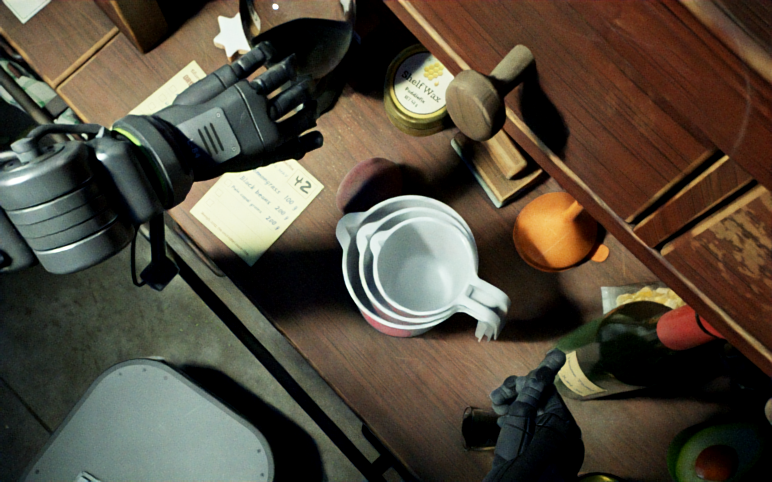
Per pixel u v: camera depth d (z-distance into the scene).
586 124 0.269
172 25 0.793
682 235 0.277
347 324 0.750
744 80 0.165
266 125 0.514
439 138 0.769
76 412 1.410
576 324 0.741
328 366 0.746
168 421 1.401
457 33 0.296
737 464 0.673
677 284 0.302
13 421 1.666
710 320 0.304
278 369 0.756
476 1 0.271
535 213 0.729
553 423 0.449
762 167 0.179
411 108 0.741
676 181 0.255
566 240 0.713
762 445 0.688
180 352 1.670
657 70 0.182
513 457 0.444
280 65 0.521
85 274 1.699
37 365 1.678
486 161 0.743
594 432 0.729
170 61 0.789
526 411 0.455
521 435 0.446
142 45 0.775
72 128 0.466
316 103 0.560
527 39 0.262
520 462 0.439
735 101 0.171
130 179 0.463
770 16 0.160
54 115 0.811
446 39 0.306
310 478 1.626
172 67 0.788
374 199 0.711
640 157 0.259
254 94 0.503
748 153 0.179
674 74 0.179
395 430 0.736
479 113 0.260
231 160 0.515
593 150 0.278
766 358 0.294
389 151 0.769
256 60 0.510
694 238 0.270
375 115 0.774
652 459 0.724
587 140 0.276
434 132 0.766
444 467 0.730
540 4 0.244
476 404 0.736
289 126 0.530
